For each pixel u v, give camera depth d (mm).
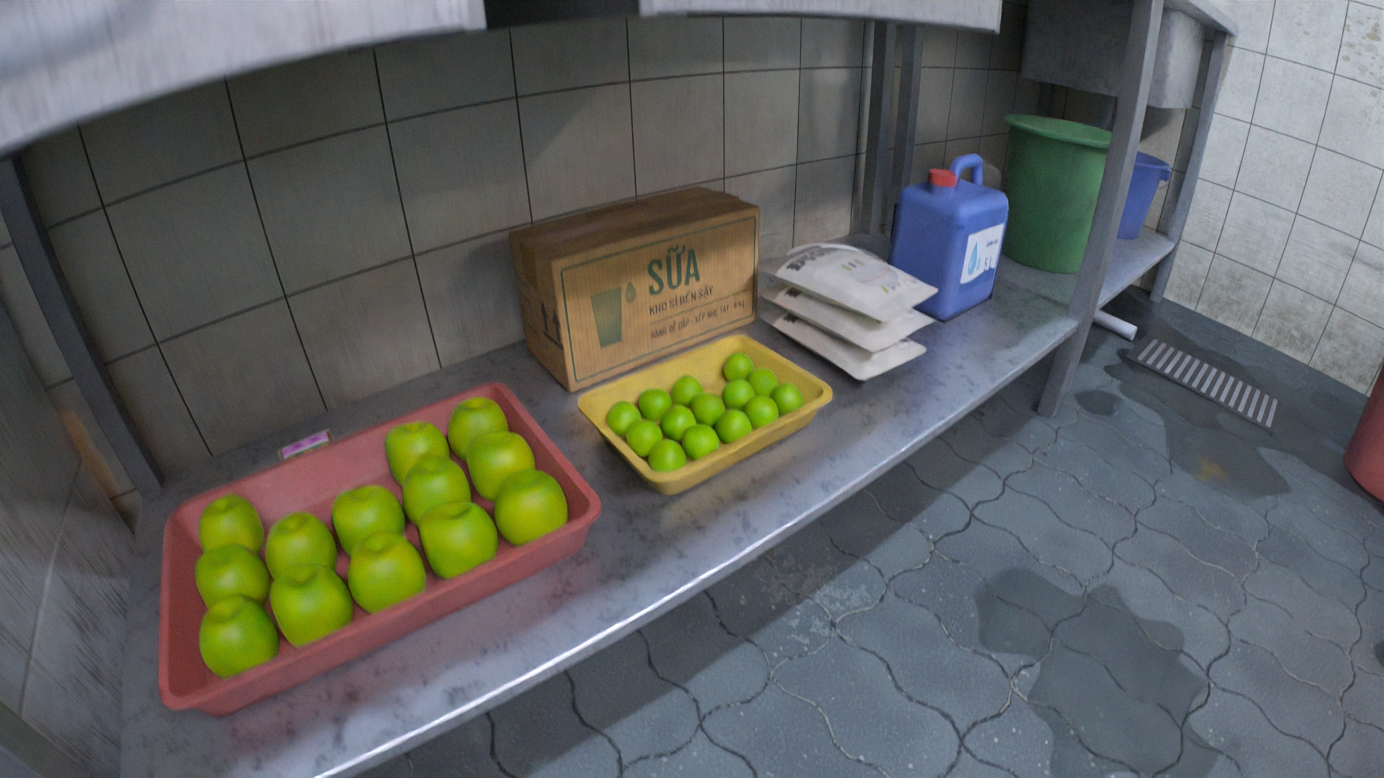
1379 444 803
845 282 827
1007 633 732
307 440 755
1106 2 1089
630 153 995
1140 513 887
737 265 941
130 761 372
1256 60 1122
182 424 727
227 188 650
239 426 786
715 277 924
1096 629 715
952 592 800
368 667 490
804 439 757
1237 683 597
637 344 892
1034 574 810
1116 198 868
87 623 488
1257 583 724
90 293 581
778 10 348
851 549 882
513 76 819
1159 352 1319
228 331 725
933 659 713
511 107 840
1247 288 1367
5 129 147
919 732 631
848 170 1333
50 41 146
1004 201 957
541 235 830
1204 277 1475
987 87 1529
